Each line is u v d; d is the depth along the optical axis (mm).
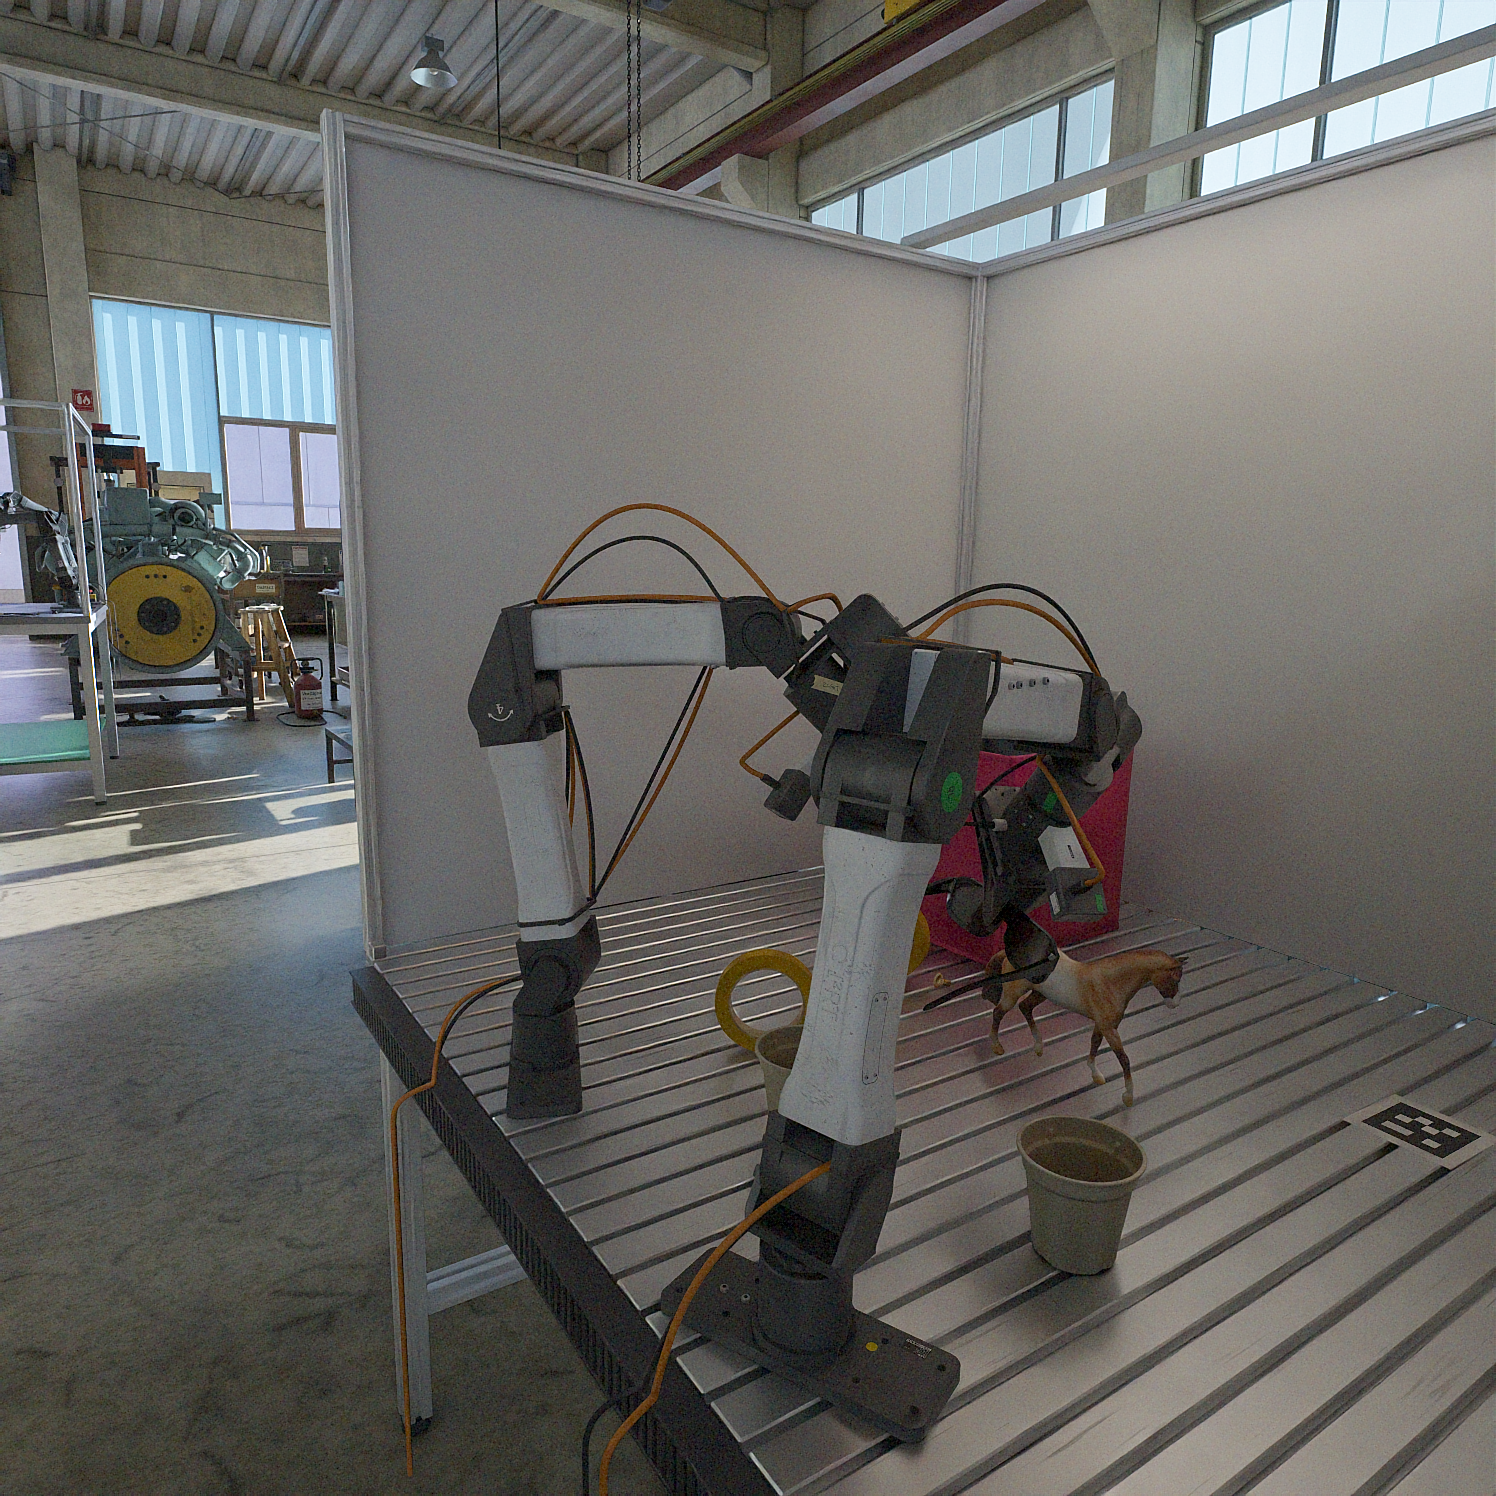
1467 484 1178
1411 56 1030
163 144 12414
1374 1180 891
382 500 1284
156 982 2969
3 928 3364
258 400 14674
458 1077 1047
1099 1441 621
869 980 658
